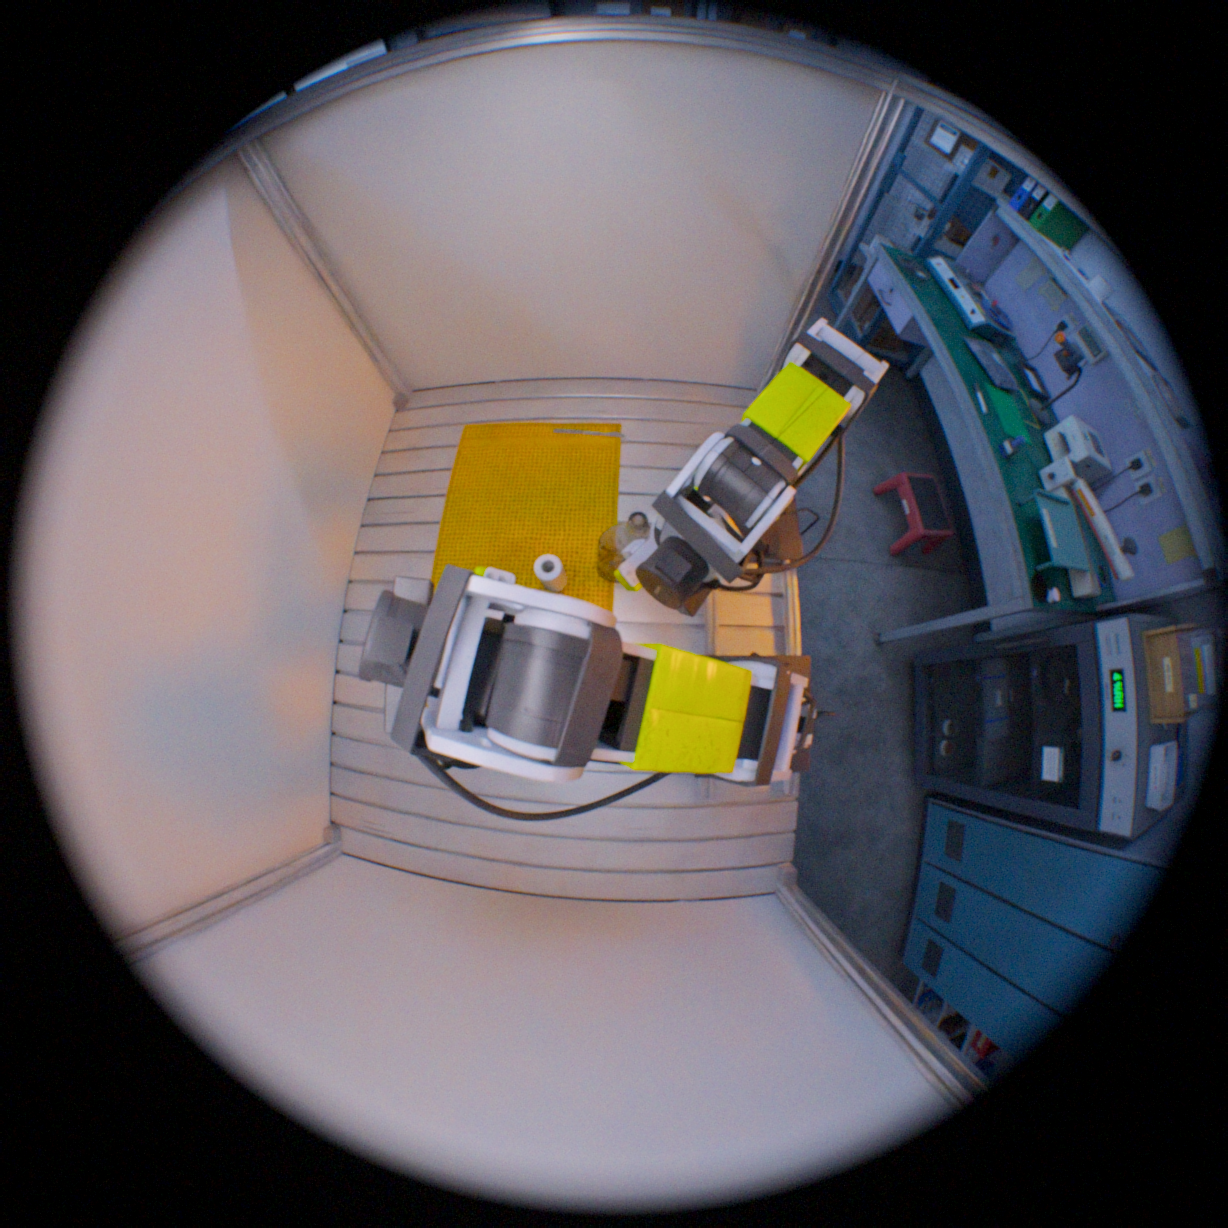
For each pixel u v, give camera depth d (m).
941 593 1.531
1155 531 0.534
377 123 0.211
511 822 0.567
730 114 0.236
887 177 1.054
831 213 0.343
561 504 0.689
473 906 0.476
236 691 0.384
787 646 0.627
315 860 0.468
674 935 0.437
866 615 1.507
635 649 0.185
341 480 0.608
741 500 0.272
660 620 0.645
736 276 0.488
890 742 1.380
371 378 0.638
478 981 0.310
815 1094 0.148
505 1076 0.183
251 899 0.310
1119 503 0.661
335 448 0.575
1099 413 0.680
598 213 0.395
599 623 0.167
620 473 0.707
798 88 0.184
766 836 0.562
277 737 0.456
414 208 0.350
